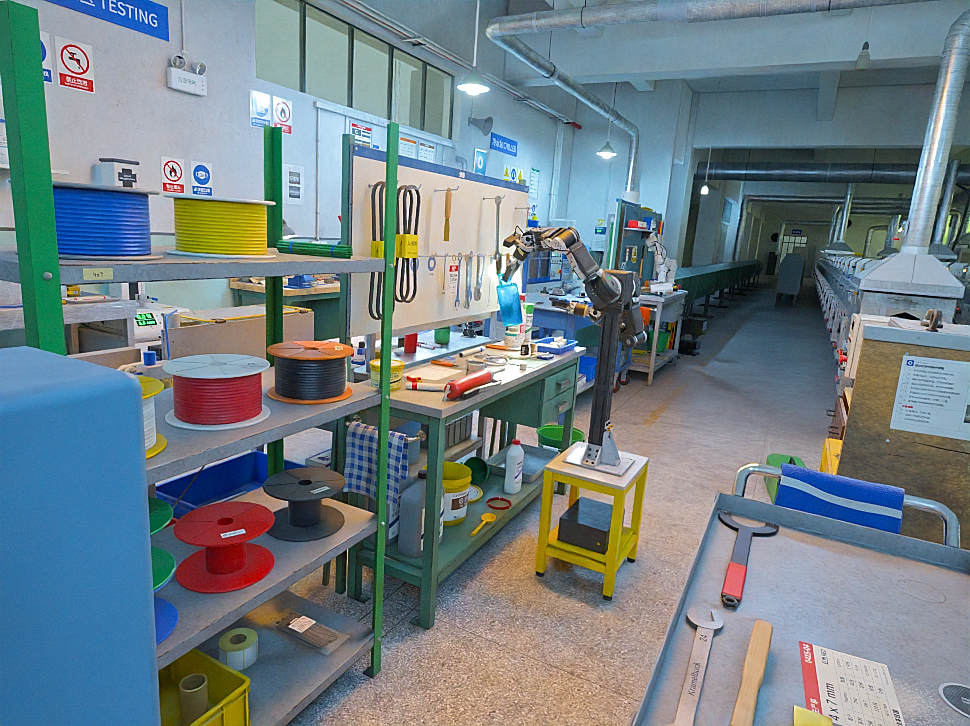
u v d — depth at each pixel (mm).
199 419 1280
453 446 3326
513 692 1815
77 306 3038
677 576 2511
